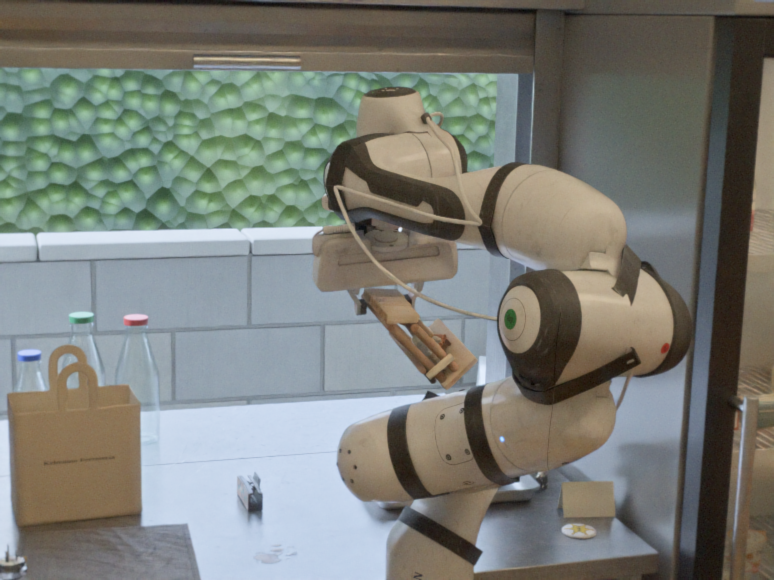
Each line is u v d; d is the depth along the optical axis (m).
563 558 2.057
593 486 2.242
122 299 3.769
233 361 3.902
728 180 1.908
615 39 2.215
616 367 1.324
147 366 3.831
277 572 1.979
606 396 1.364
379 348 4.029
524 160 2.524
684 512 2.049
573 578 2.051
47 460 2.123
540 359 1.291
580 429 1.344
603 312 1.299
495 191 1.433
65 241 3.694
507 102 2.544
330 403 2.855
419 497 1.532
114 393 2.265
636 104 2.152
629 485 2.225
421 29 2.344
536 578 2.031
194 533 2.121
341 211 1.606
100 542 2.072
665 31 2.051
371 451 1.506
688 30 1.984
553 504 2.287
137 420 2.162
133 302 3.780
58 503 2.143
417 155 1.608
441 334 1.868
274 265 3.878
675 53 2.024
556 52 2.414
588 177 2.335
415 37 2.349
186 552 2.042
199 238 3.797
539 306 1.283
